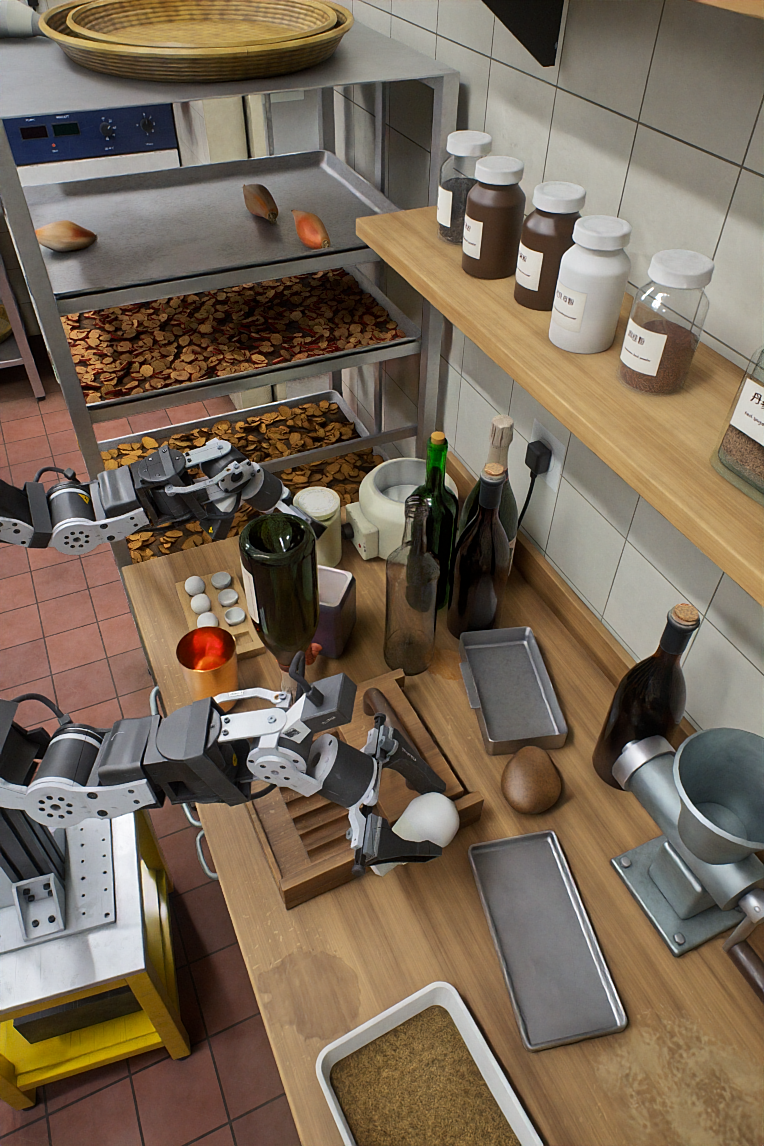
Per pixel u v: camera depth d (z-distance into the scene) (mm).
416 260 958
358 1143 743
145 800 743
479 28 1024
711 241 780
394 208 1286
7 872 1203
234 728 737
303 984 848
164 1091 1506
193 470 1634
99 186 1361
